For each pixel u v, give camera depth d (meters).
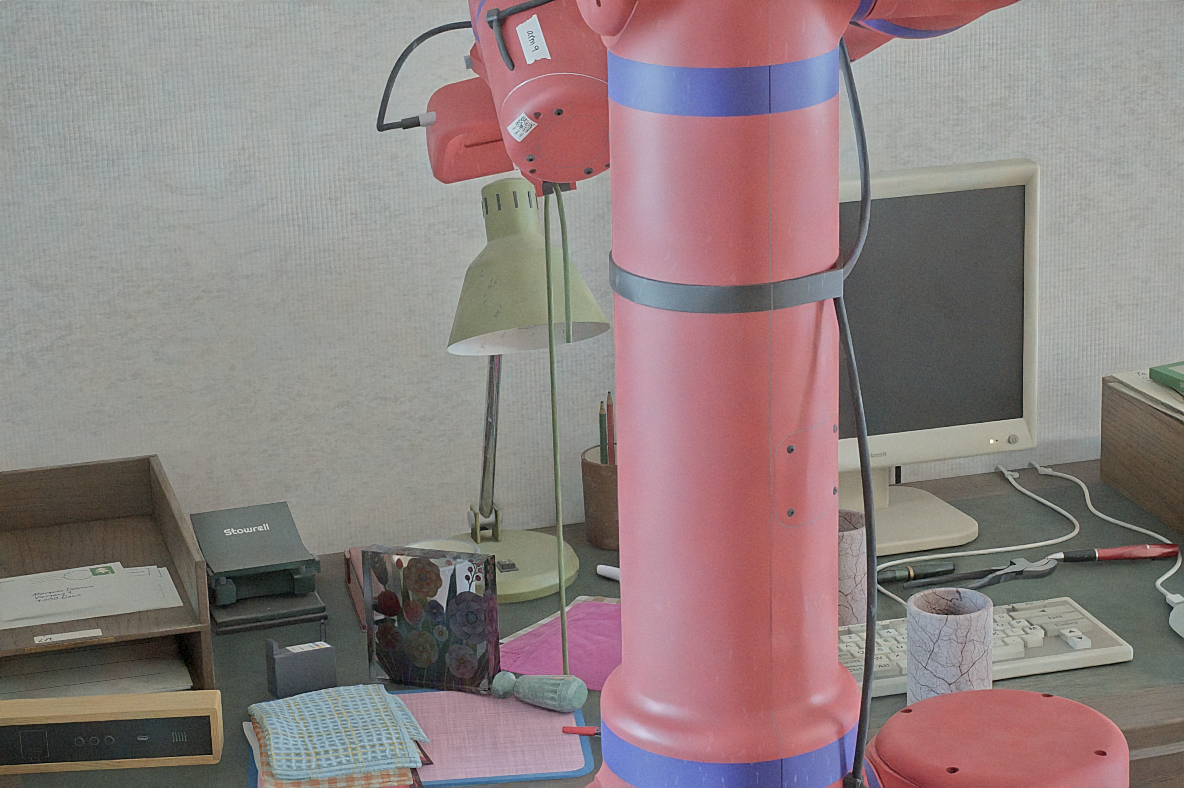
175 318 2.939
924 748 1.771
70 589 2.717
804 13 1.560
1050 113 3.138
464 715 2.589
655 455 1.643
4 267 2.878
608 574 2.917
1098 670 2.647
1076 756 1.752
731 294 1.593
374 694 2.589
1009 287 2.979
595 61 2.092
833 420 1.662
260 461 3.004
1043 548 2.966
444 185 2.977
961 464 3.225
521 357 3.050
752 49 1.552
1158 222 3.209
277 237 2.944
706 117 1.564
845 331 1.626
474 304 2.646
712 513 1.638
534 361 3.056
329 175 2.941
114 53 2.849
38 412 2.927
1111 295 3.218
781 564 1.653
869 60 3.065
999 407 3.013
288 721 2.527
